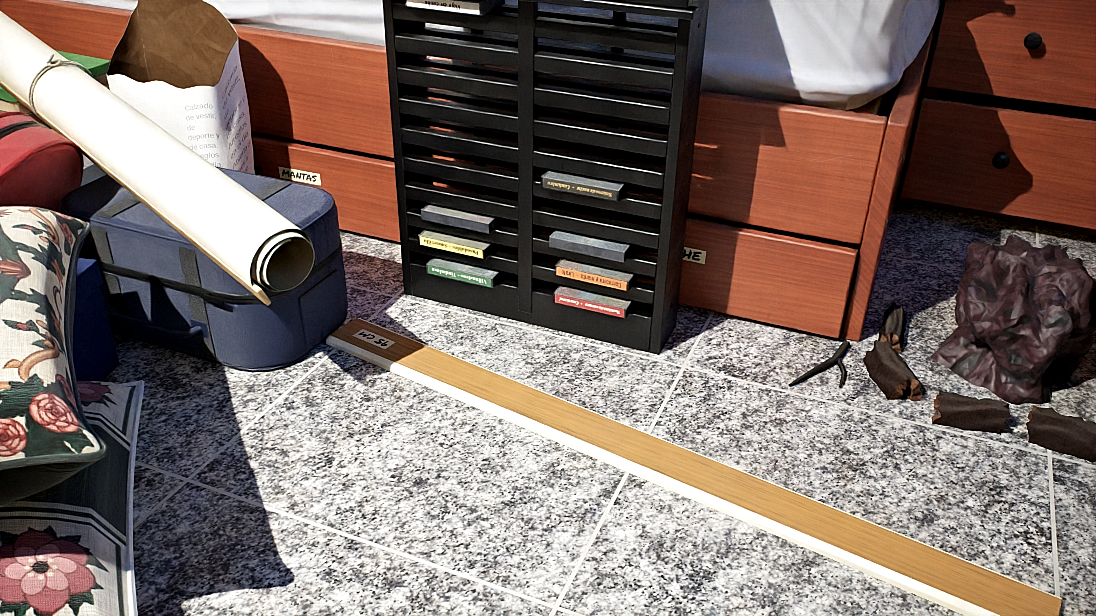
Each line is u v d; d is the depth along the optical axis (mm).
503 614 921
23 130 1175
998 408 1171
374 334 1331
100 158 1232
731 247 1338
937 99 1642
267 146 1594
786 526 1016
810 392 1247
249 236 1058
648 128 1204
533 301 1359
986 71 1574
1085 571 981
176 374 1261
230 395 1222
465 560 981
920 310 1434
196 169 1143
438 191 1334
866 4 1162
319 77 1505
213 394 1223
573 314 1342
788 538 1011
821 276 1305
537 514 1041
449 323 1382
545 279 1332
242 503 1050
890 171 1217
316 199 1296
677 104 1129
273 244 1051
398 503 1053
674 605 934
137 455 1117
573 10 1313
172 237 1198
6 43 1377
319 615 917
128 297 1282
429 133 1292
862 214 1259
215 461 1110
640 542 1007
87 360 1206
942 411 1183
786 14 1207
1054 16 1496
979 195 1631
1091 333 1267
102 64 1551
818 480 1097
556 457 1125
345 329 1342
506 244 1329
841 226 1278
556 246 1278
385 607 926
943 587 944
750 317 1381
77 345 1182
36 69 1324
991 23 1537
